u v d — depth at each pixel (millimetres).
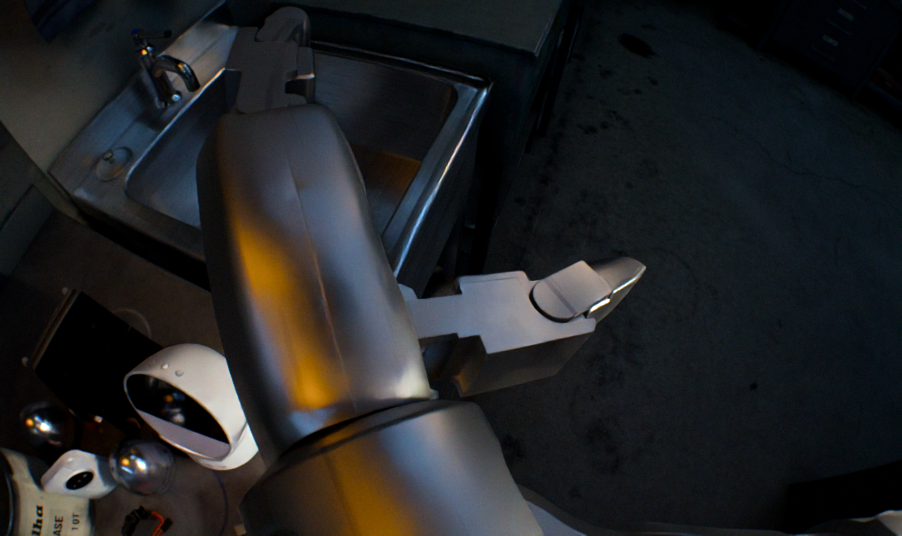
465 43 670
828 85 2325
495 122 794
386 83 710
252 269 74
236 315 74
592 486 1145
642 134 1860
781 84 2222
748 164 1820
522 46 635
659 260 1531
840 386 1280
